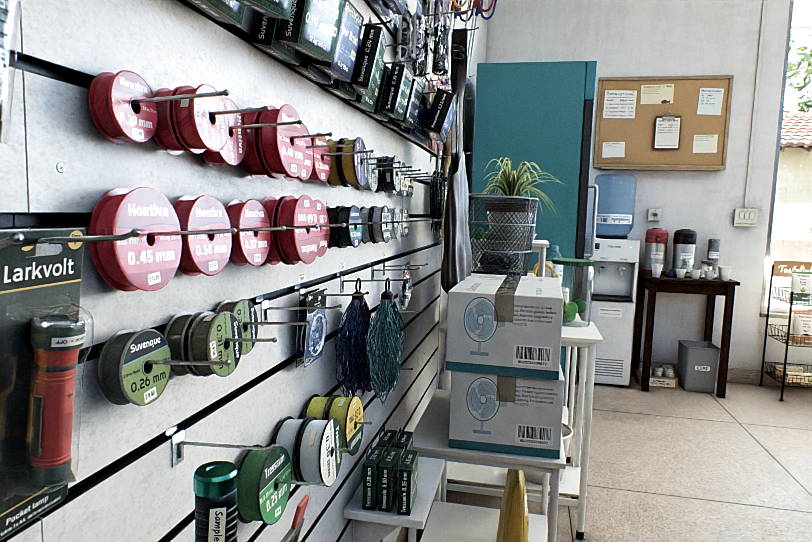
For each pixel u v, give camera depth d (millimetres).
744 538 2029
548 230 2968
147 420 548
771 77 3757
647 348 3685
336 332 1128
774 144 3792
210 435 662
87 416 472
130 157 507
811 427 3152
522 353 1421
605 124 3985
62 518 451
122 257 455
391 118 1273
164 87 548
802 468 2622
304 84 877
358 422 945
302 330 880
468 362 1455
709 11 3793
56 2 421
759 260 3880
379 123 1313
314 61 794
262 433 796
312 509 1009
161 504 577
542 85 2903
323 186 980
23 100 400
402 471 1165
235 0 559
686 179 3924
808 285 3660
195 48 594
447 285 1619
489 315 1430
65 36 430
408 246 1701
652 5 3860
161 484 575
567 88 2880
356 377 1069
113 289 494
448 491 2306
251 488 703
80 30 444
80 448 466
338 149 947
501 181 2294
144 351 488
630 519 2134
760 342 3930
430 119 1380
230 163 613
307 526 989
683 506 2242
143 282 479
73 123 442
